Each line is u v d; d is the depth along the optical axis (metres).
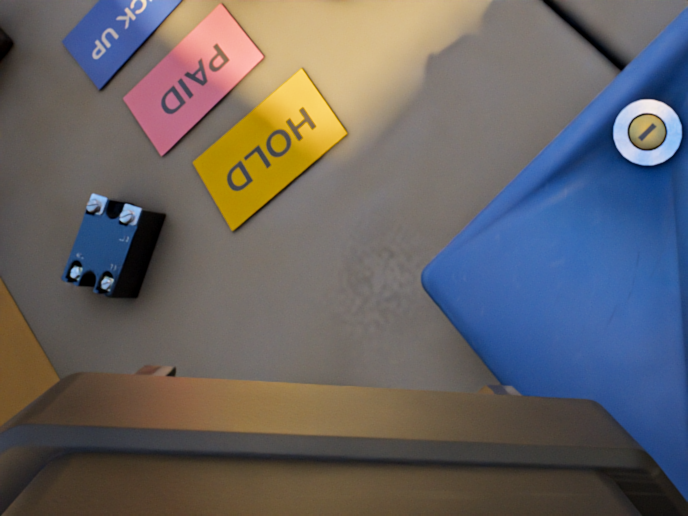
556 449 0.111
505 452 0.109
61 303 0.509
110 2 0.566
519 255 0.334
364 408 0.118
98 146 0.536
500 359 0.325
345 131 0.480
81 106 0.550
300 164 0.483
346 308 0.451
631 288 0.317
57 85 0.562
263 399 0.117
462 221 0.445
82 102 0.551
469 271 0.339
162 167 0.516
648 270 0.317
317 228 0.470
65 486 0.088
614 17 0.452
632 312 0.315
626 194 0.328
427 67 0.479
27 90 0.569
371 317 0.445
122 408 0.107
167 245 0.498
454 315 0.335
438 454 0.107
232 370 0.461
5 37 0.579
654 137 0.330
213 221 0.493
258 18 0.526
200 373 0.466
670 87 0.335
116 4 0.564
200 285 0.483
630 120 0.335
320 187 0.477
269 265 0.473
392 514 0.091
